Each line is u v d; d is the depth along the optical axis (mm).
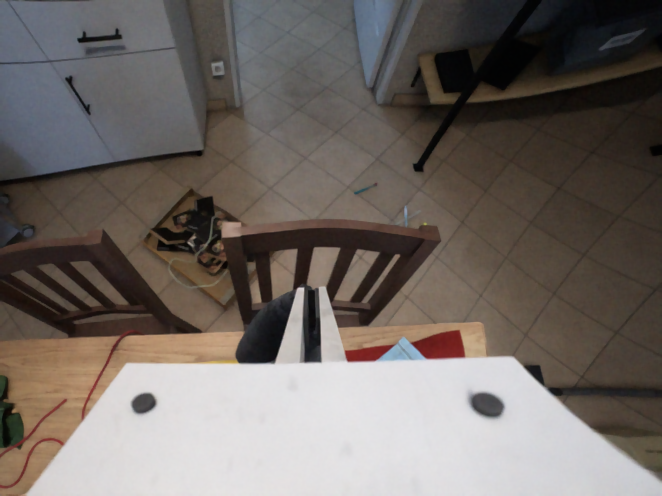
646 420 1212
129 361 654
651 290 1343
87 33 964
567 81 1311
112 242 586
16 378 661
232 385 72
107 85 1142
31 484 600
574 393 1219
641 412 1219
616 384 1250
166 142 1496
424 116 1681
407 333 630
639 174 1494
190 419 64
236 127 1726
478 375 61
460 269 1428
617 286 1356
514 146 1591
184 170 1666
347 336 638
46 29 957
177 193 1629
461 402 56
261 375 74
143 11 910
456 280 1415
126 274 656
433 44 1389
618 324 1312
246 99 1786
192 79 1281
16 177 1626
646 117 1572
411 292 1415
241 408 65
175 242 1434
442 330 626
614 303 1337
